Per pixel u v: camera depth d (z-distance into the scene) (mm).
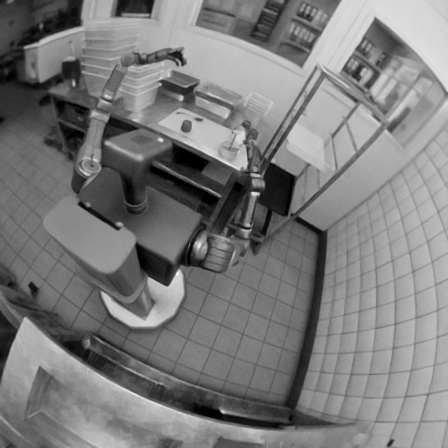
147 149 347
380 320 921
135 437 420
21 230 1235
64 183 1591
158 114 1146
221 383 1199
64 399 406
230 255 596
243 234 990
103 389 395
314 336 1438
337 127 1205
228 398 999
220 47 1125
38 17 1899
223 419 854
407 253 944
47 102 1417
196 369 1212
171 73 1333
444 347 378
